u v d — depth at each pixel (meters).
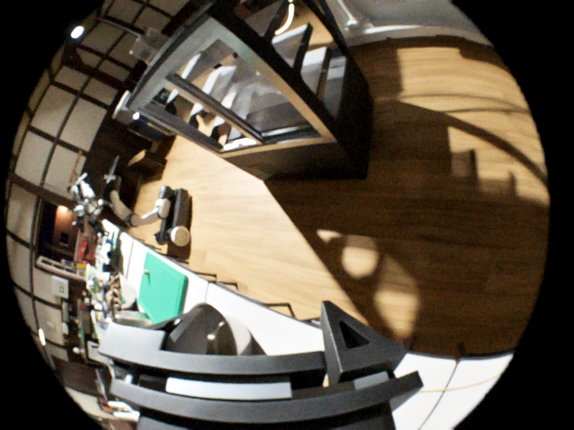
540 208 0.494
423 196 1.065
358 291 1.159
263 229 1.721
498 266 0.691
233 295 0.696
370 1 1.133
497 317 0.604
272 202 1.741
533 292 0.423
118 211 1.931
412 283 0.988
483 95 0.848
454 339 0.743
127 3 2.392
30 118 1.864
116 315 0.878
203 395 0.053
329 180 1.477
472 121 0.915
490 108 0.814
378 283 1.103
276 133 1.139
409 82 1.248
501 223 0.727
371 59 1.505
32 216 2.460
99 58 3.104
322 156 1.176
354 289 1.176
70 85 2.711
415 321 0.915
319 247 1.389
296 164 1.371
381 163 1.272
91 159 3.614
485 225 0.796
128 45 3.608
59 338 2.643
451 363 0.280
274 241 1.623
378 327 1.026
